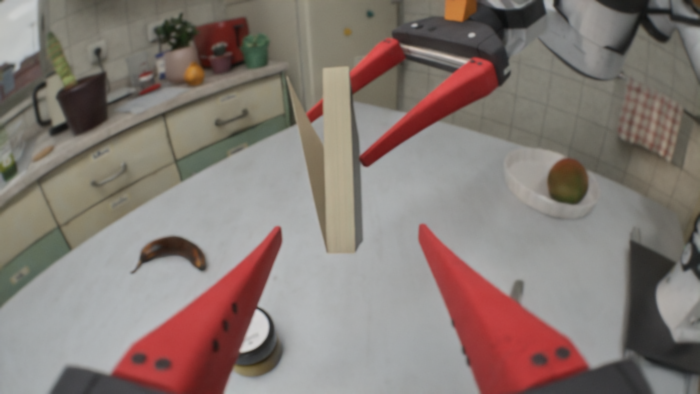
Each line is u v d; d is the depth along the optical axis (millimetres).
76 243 743
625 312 379
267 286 515
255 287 115
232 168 849
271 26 1182
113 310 455
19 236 564
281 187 758
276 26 1164
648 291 360
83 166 705
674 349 238
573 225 587
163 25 904
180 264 557
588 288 445
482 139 940
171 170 947
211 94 960
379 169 805
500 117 1346
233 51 1089
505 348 65
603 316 389
